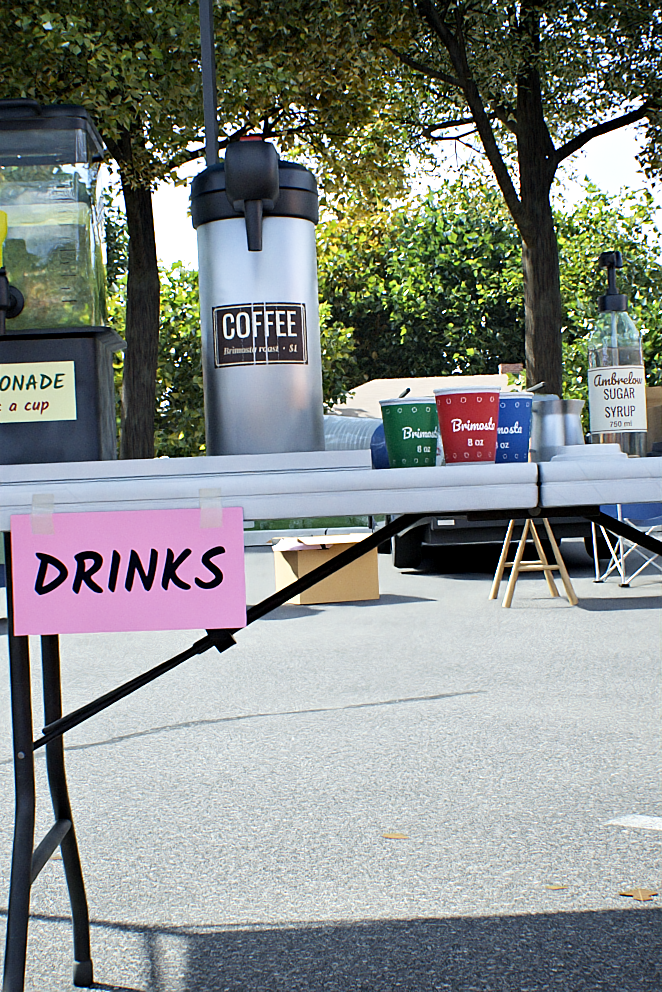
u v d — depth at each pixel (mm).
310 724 5216
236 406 1955
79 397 1955
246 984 2405
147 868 3217
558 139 39689
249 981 2419
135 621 1753
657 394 2223
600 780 3970
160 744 4919
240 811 3776
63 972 2511
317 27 28255
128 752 4785
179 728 5261
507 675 6381
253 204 1873
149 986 2417
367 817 3636
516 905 2797
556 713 5215
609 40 29144
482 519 1821
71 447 1955
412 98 37597
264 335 1949
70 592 1753
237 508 1758
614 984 2325
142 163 27909
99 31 25070
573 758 4317
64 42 22864
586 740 4620
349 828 3522
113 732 5236
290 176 1960
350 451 1812
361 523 18467
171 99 25358
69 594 1753
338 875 3082
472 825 3495
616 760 4254
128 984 2432
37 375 1954
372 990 2347
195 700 6014
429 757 4441
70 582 1753
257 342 1949
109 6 26498
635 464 1770
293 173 1963
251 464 1810
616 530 2144
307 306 1980
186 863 3246
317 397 1993
